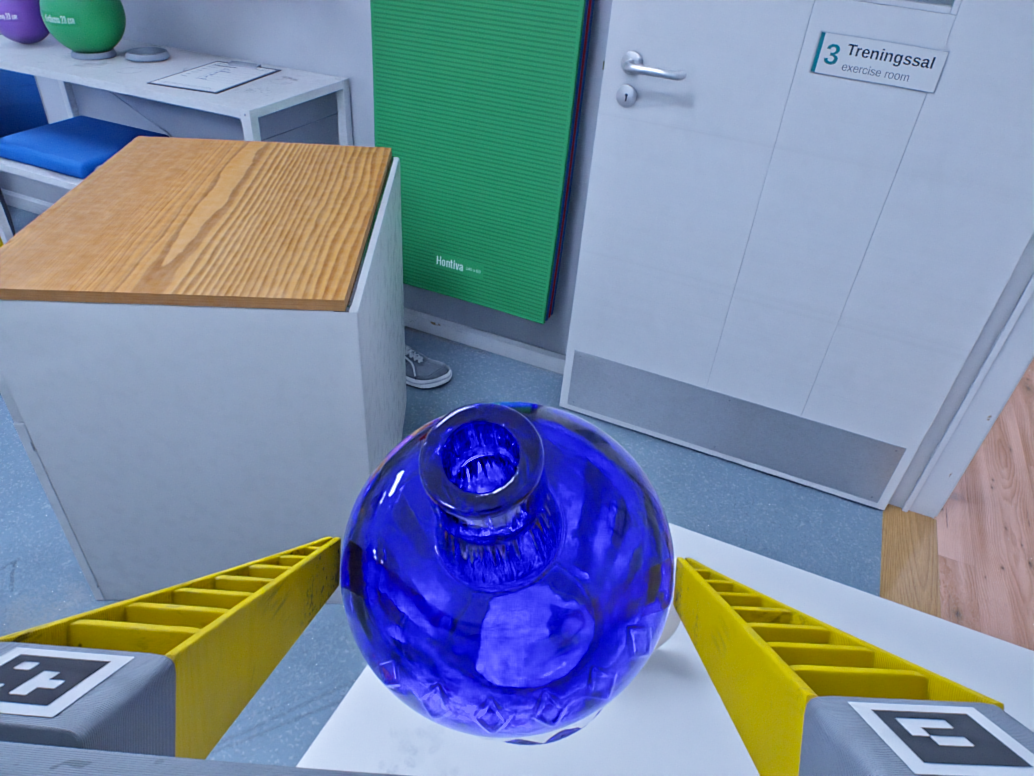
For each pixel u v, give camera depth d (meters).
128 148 1.600
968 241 1.492
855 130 1.469
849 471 1.911
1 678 0.091
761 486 1.996
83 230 1.252
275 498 1.375
